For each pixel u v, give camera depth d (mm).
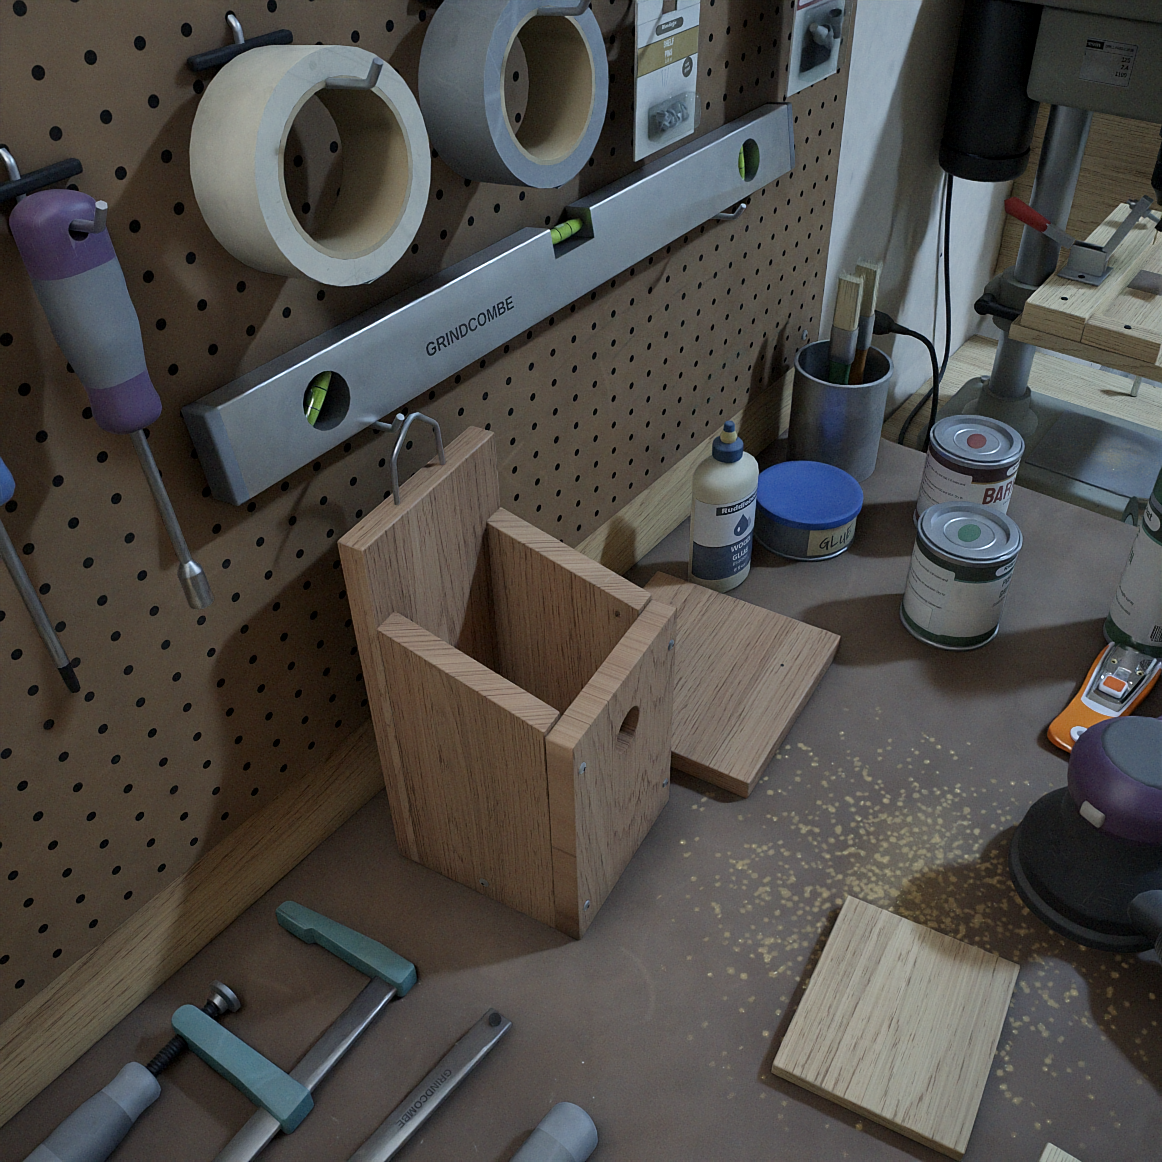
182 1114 689
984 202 1629
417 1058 716
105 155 503
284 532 686
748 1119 682
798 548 1086
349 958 758
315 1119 686
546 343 832
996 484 1056
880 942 760
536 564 765
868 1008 723
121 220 521
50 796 614
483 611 802
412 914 799
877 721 932
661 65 768
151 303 551
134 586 608
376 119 555
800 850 835
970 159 1334
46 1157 639
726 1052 716
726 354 1074
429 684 691
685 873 821
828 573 1080
